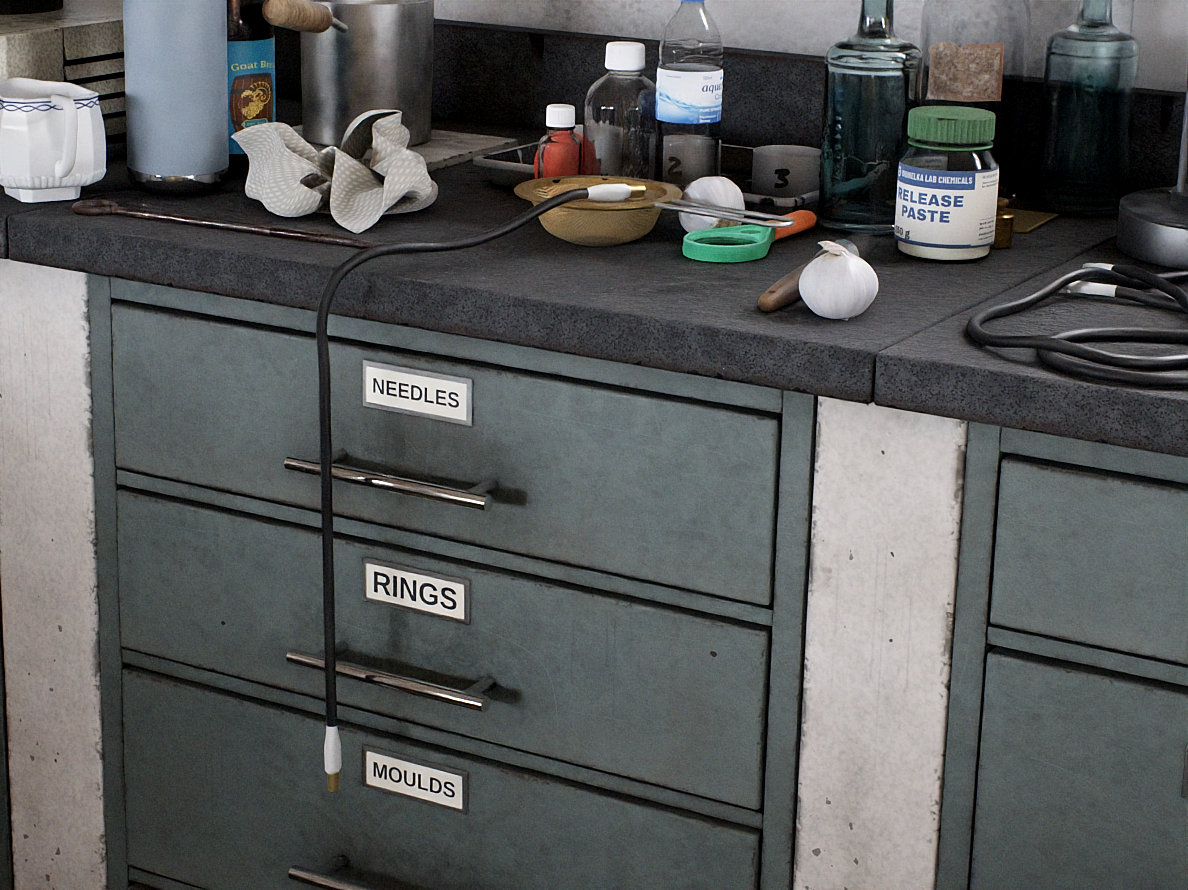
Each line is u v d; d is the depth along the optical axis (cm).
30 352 198.7
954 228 182.8
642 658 175.6
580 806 181.3
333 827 193.7
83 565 201.1
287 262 180.0
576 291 172.5
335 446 185.0
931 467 161.5
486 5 240.6
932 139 182.0
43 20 218.4
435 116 242.7
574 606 177.5
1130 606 156.3
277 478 188.4
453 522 181.1
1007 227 189.1
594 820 181.0
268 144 197.3
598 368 172.4
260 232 187.9
